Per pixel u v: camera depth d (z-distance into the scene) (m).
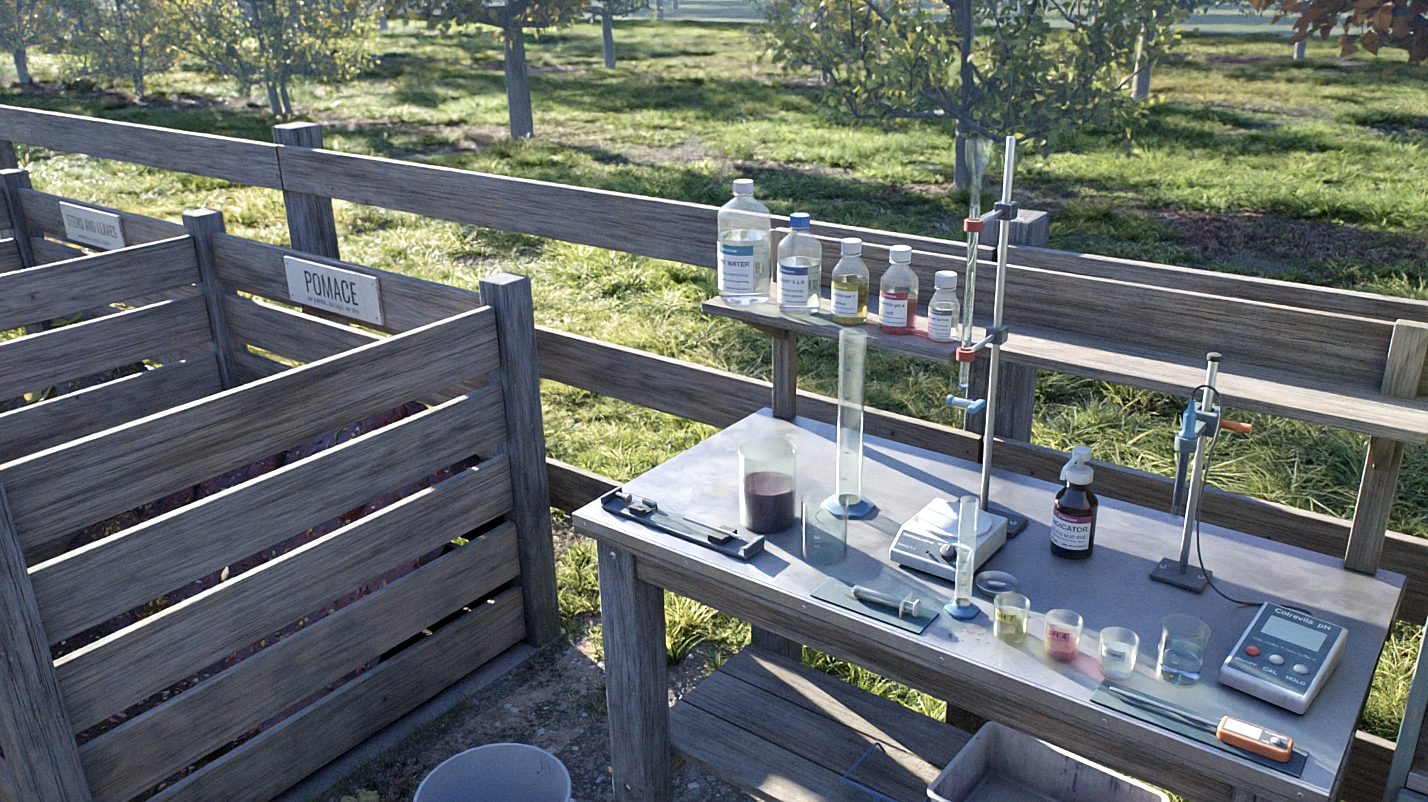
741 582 1.623
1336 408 1.463
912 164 9.334
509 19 10.546
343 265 3.007
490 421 2.678
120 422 3.328
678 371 2.604
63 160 10.543
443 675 2.728
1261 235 6.791
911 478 1.905
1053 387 4.449
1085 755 1.400
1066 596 1.550
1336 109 11.789
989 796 1.886
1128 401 4.342
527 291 2.642
